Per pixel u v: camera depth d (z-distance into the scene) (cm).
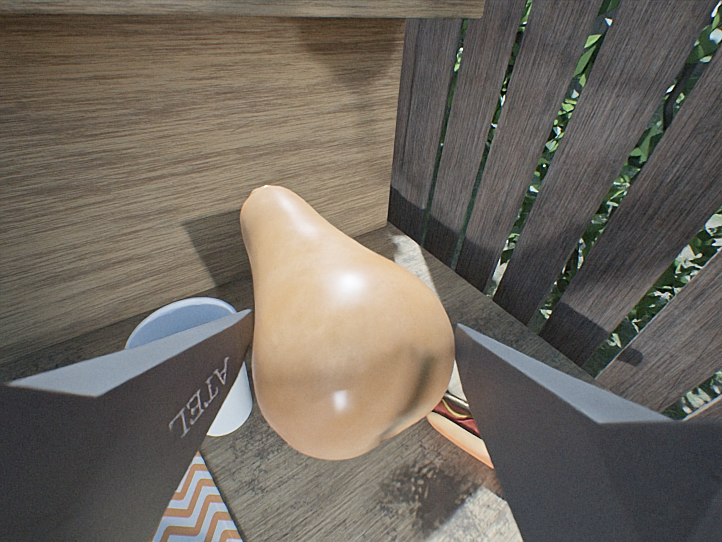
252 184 44.8
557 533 6.2
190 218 42.5
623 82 40.1
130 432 5.7
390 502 30.5
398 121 78.5
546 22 44.6
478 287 73.6
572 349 59.2
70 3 18.7
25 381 5.2
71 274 38.2
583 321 55.5
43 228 34.2
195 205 42.0
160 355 6.5
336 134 47.9
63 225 35.1
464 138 62.1
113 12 20.0
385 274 9.5
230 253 49.0
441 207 73.8
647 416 5.7
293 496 30.5
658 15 35.6
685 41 34.7
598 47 93.8
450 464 33.2
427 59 62.7
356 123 48.8
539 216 55.3
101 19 28.3
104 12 19.7
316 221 12.3
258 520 29.1
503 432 7.9
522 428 7.2
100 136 32.7
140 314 46.1
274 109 40.9
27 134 29.7
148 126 34.5
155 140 35.5
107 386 5.2
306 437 8.5
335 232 11.8
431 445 34.5
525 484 7.1
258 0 23.6
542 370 7.4
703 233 132.3
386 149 55.0
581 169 47.4
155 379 6.1
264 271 11.1
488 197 62.7
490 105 55.4
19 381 5.2
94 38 28.7
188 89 34.7
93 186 34.7
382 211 63.2
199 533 28.0
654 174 40.7
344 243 11.0
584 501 5.6
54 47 27.7
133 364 6.1
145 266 42.7
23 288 36.2
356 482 31.6
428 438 35.1
